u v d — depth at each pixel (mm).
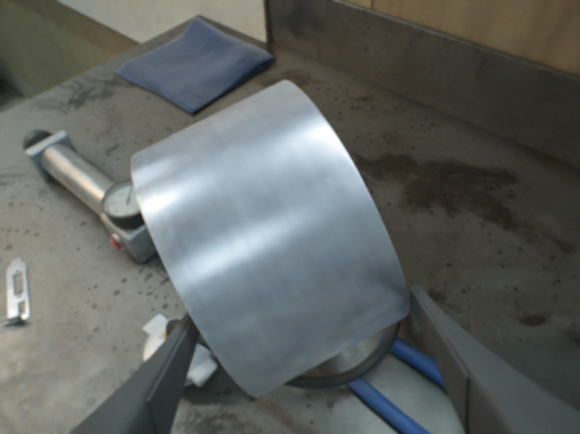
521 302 399
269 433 336
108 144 564
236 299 165
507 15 487
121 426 119
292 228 166
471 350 137
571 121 479
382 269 175
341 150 170
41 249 458
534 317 389
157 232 167
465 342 142
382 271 176
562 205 471
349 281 173
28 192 513
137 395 132
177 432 338
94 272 437
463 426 134
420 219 466
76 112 612
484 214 467
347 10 584
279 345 177
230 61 653
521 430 103
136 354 380
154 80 642
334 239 168
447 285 413
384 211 475
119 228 416
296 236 166
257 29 712
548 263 425
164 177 178
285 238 166
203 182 173
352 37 605
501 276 417
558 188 487
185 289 163
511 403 111
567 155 505
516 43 498
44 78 1812
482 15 504
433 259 432
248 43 688
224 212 167
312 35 652
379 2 581
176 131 577
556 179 496
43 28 1467
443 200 482
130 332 394
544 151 521
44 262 447
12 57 1940
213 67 660
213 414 346
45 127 592
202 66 666
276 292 168
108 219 424
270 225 166
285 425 339
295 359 187
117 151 555
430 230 456
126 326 398
